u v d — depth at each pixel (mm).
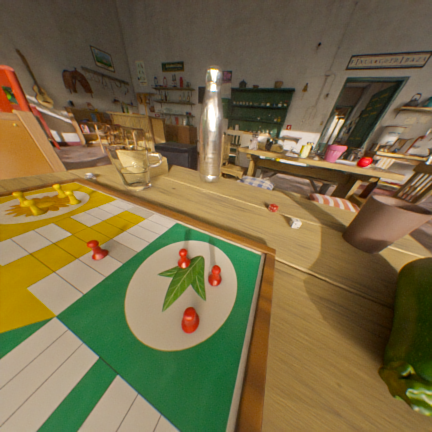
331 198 1065
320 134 3231
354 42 2421
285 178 3464
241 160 3001
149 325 105
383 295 159
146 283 132
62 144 3787
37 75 3104
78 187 283
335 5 2329
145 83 4564
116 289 124
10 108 630
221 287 137
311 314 133
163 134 3589
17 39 2774
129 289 126
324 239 239
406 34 2176
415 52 2210
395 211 179
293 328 121
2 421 67
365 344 117
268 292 133
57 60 3273
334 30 2452
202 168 392
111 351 91
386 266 200
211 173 394
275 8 2624
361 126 3211
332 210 349
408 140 2684
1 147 449
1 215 189
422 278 137
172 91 4292
